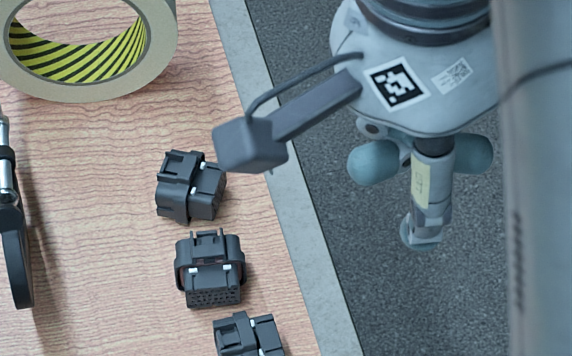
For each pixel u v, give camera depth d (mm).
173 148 969
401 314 1762
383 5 611
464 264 1798
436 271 1793
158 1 926
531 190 329
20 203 915
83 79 976
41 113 985
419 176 675
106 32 1021
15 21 966
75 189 952
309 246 930
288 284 914
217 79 999
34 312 904
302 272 920
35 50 974
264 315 875
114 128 978
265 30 1995
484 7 614
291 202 947
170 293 911
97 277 917
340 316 903
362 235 1821
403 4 604
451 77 636
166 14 935
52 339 894
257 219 939
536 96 321
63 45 988
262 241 930
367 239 1818
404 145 715
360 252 1808
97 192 951
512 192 348
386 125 661
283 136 637
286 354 888
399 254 1806
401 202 1847
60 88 976
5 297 910
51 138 974
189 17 1028
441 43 620
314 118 642
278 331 896
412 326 1753
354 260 1802
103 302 908
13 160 900
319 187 1859
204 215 928
